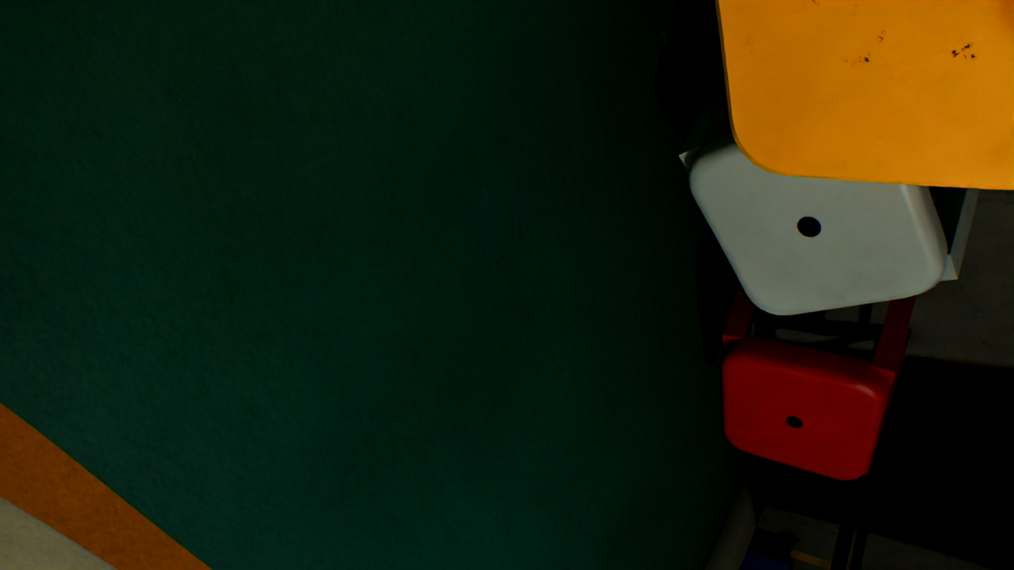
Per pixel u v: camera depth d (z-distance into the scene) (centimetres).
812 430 90.6
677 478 123.8
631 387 98.1
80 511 34.2
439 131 56.6
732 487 165.1
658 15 91.0
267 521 46.0
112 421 35.4
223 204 40.3
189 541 40.5
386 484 56.6
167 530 39.0
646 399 103.9
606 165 82.7
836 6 28.6
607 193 83.8
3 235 29.6
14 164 29.6
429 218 57.1
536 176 70.0
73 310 32.9
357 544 54.3
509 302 68.8
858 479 96.4
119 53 33.0
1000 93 26.6
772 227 70.9
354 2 46.5
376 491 55.6
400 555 59.2
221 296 41.1
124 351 35.7
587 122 77.5
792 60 32.1
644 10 87.0
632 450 102.1
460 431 64.6
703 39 102.3
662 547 123.4
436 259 58.6
